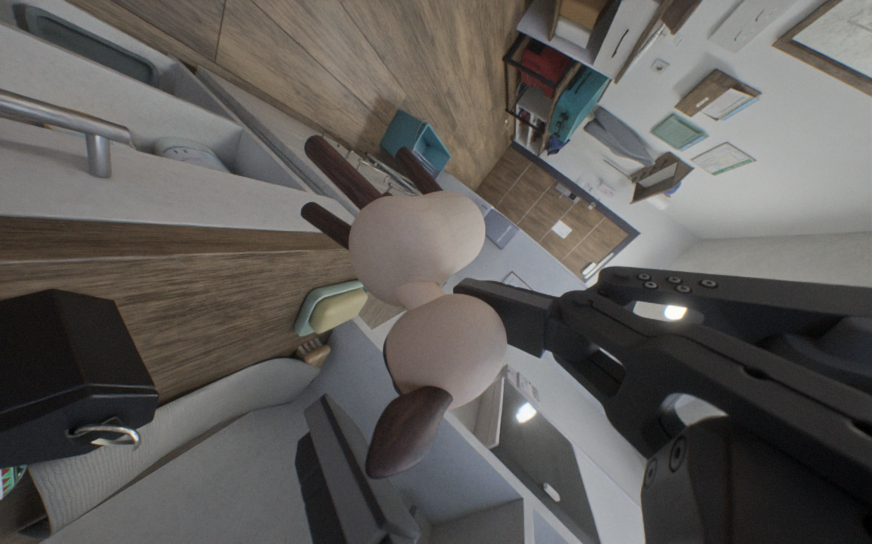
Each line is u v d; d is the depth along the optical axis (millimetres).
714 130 1221
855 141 815
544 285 1490
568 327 55
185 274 111
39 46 188
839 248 1078
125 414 74
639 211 2350
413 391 53
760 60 843
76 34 335
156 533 194
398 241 64
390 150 1165
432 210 72
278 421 340
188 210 128
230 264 129
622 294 56
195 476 239
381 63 862
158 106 278
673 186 1618
